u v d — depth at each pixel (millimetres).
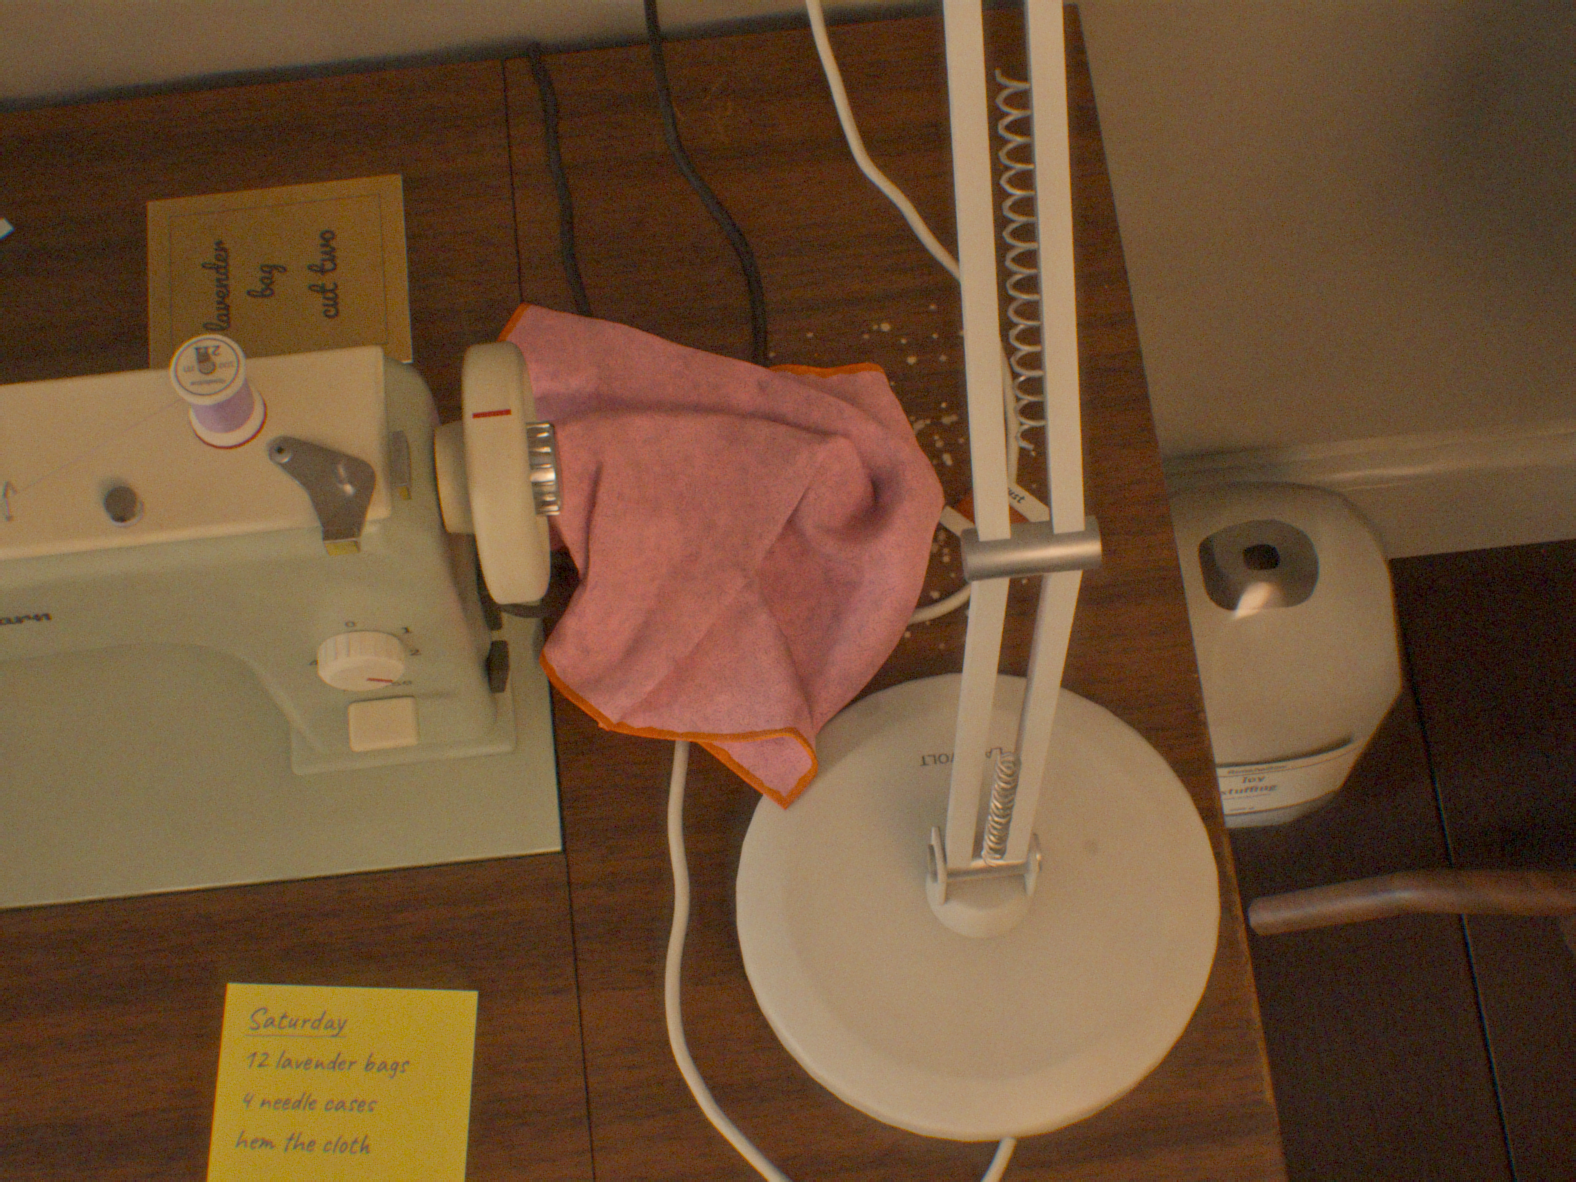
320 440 1002
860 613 1198
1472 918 1946
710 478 1221
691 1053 1145
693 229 1297
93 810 1188
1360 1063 1907
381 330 1277
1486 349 1795
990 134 1315
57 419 1007
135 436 1004
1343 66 1468
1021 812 1043
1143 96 1475
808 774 1164
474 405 1004
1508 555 2054
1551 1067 1903
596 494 1194
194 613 1037
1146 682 1205
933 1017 1122
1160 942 1134
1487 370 1824
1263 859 1965
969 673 905
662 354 1248
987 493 815
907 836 1150
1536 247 1675
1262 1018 1920
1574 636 2028
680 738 1188
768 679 1187
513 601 1041
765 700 1180
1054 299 789
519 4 1339
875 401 1247
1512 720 2003
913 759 1165
